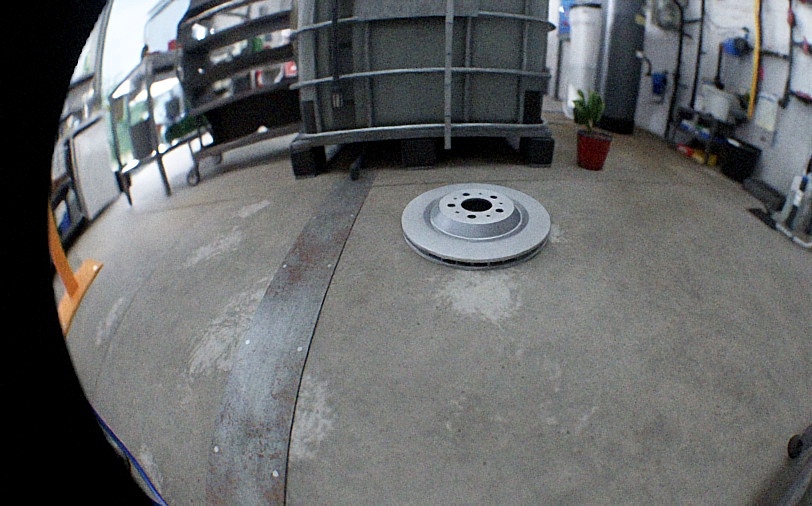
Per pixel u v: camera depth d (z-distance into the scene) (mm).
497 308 428
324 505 138
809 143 688
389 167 966
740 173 1131
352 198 736
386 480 187
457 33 744
